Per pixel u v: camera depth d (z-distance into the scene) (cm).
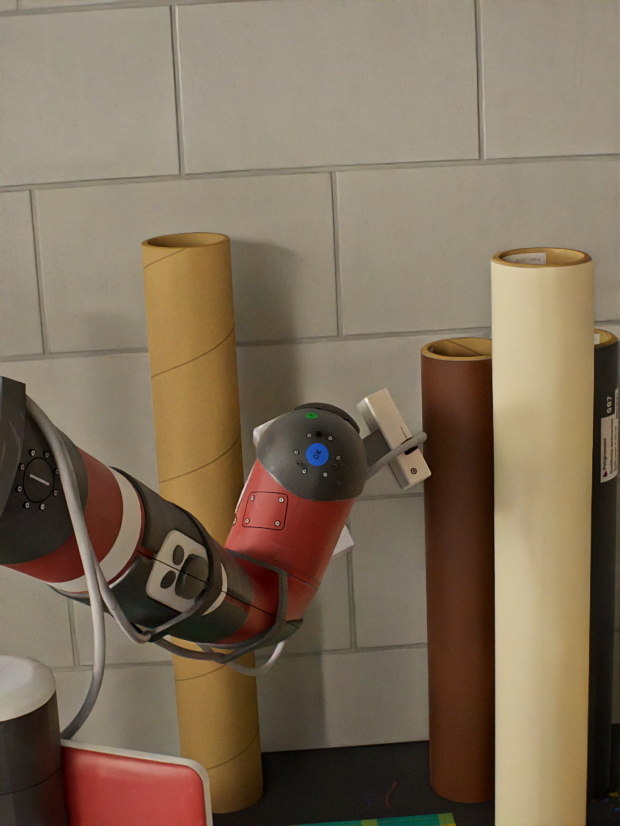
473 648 165.1
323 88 163.0
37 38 159.4
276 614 126.8
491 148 166.0
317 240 167.5
